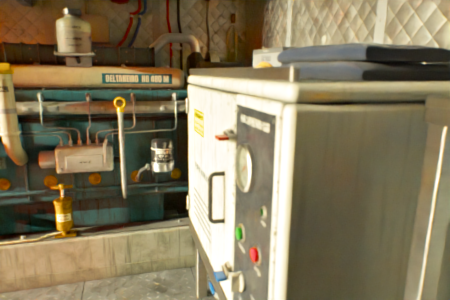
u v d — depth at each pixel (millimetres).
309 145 516
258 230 636
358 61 628
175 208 2090
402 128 555
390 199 580
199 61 1818
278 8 1739
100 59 1706
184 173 1660
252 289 684
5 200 1473
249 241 688
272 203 568
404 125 555
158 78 1586
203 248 1138
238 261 765
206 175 1027
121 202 1659
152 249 1550
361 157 546
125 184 1509
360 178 554
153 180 1627
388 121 545
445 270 652
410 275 521
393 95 538
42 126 1450
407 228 604
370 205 571
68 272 1468
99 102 1463
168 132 1597
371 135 542
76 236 1457
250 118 648
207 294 1422
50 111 1408
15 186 1472
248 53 2179
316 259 566
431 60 666
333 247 570
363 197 564
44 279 1447
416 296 513
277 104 534
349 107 523
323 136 519
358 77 602
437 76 677
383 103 545
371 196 568
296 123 503
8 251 1387
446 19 853
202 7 2112
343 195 553
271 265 587
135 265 1542
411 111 553
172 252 1580
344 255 579
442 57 677
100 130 1464
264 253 613
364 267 597
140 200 1682
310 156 521
